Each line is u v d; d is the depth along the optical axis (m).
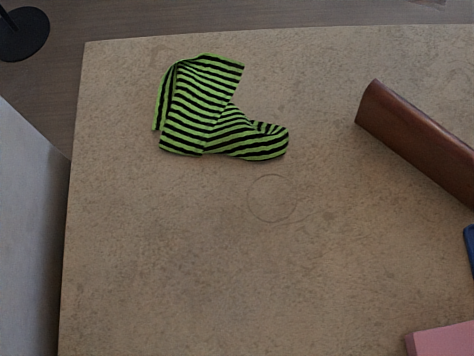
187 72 0.718
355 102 0.700
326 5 1.680
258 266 0.635
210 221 0.659
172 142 0.681
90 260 0.653
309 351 0.596
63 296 0.639
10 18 1.645
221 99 0.709
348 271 0.625
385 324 0.600
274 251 0.640
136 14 1.724
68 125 1.600
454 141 0.565
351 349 0.593
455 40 0.723
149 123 0.712
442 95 0.694
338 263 0.629
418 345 0.540
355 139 0.682
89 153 0.704
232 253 0.643
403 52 0.721
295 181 0.669
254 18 1.682
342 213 0.650
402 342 0.591
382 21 1.645
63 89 1.646
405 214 0.643
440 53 0.717
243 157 0.677
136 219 0.667
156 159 0.693
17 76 1.680
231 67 0.730
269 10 1.689
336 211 0.651
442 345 0.538
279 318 0.612
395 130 0.622
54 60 1.688
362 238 0.637
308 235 0.644
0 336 0.552
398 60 0.717
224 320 0.616
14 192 0.612
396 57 0.719
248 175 0.676
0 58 1.697
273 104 0.708
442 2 0.437
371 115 0.637
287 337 0.604
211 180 0.678
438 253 0.623
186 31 1.684
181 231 0.657
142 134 0.707
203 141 0.676
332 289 0.619
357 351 0.592
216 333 0.612
